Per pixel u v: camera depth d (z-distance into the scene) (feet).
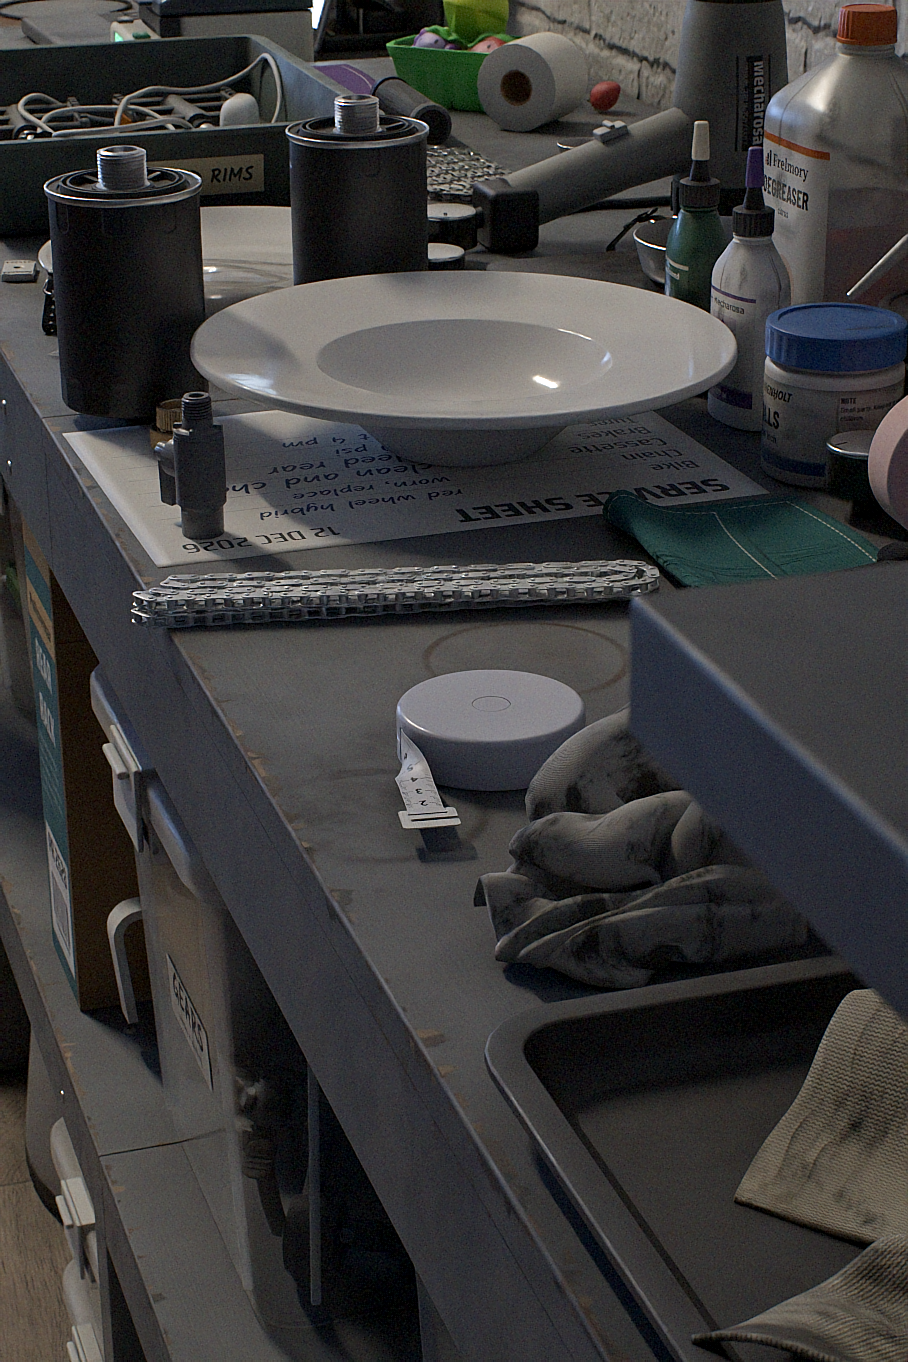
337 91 6.172
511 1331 2.428
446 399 4.465
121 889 5.557
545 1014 2.519
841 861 0.947
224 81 6.869
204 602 3.670
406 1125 2.710
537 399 4.102
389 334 4.513
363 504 4.104
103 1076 5.391
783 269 4.367
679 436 4.420
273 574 3.723
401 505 4.100
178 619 3.659
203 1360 4.535
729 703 1.030
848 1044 2.441
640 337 4.413
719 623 1.090
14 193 5.714
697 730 1.066
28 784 6.687
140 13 8.143
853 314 4.203
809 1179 2.350
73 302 4.383
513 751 3.127
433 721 3.178
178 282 4.380
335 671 3.493
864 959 0.939
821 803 0.958
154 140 5.757
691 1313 2.087
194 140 5.784
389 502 4.113
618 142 5.625
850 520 4.029
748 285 4.353
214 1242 4.854
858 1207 2.307
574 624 3.642
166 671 3.706
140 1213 4.941
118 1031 5.556
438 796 3.069
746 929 2.725
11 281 5.407
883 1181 2.341
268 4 7.883
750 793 1.021
